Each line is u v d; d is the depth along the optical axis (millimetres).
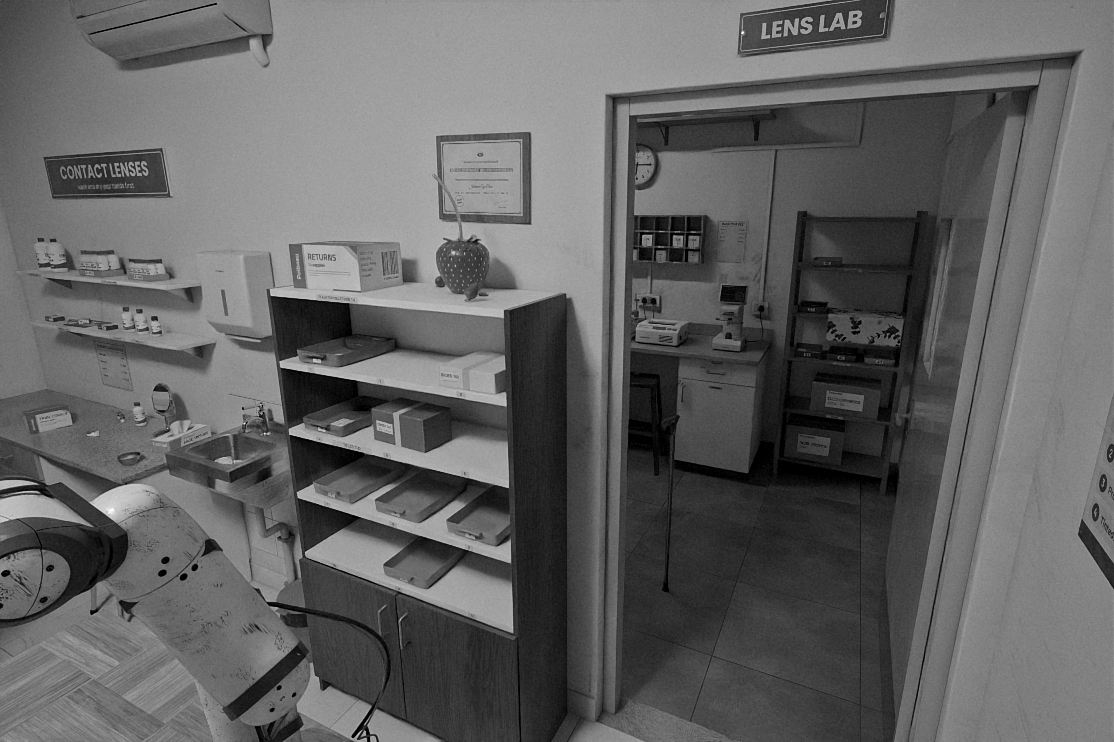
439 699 1925
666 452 4445
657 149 4248
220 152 2324
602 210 1664
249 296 2264
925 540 1701
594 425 1842
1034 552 1278
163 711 1114
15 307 3309
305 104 2068
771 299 4136
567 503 1960
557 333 1729
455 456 1757
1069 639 1055
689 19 1447
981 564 1438
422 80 1830
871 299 3853
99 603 2770
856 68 1316
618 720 2132
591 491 1906
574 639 2087
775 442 4004
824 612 2694
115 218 2756
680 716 2148
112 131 2609
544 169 1715
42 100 2800
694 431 3993
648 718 2140
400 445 1824
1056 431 1238
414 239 1990
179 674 1202
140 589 671
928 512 1709
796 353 3840
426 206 1936
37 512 586
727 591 2843
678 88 1502
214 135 2316
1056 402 1259
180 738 1058
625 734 2076
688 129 4120
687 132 4128
